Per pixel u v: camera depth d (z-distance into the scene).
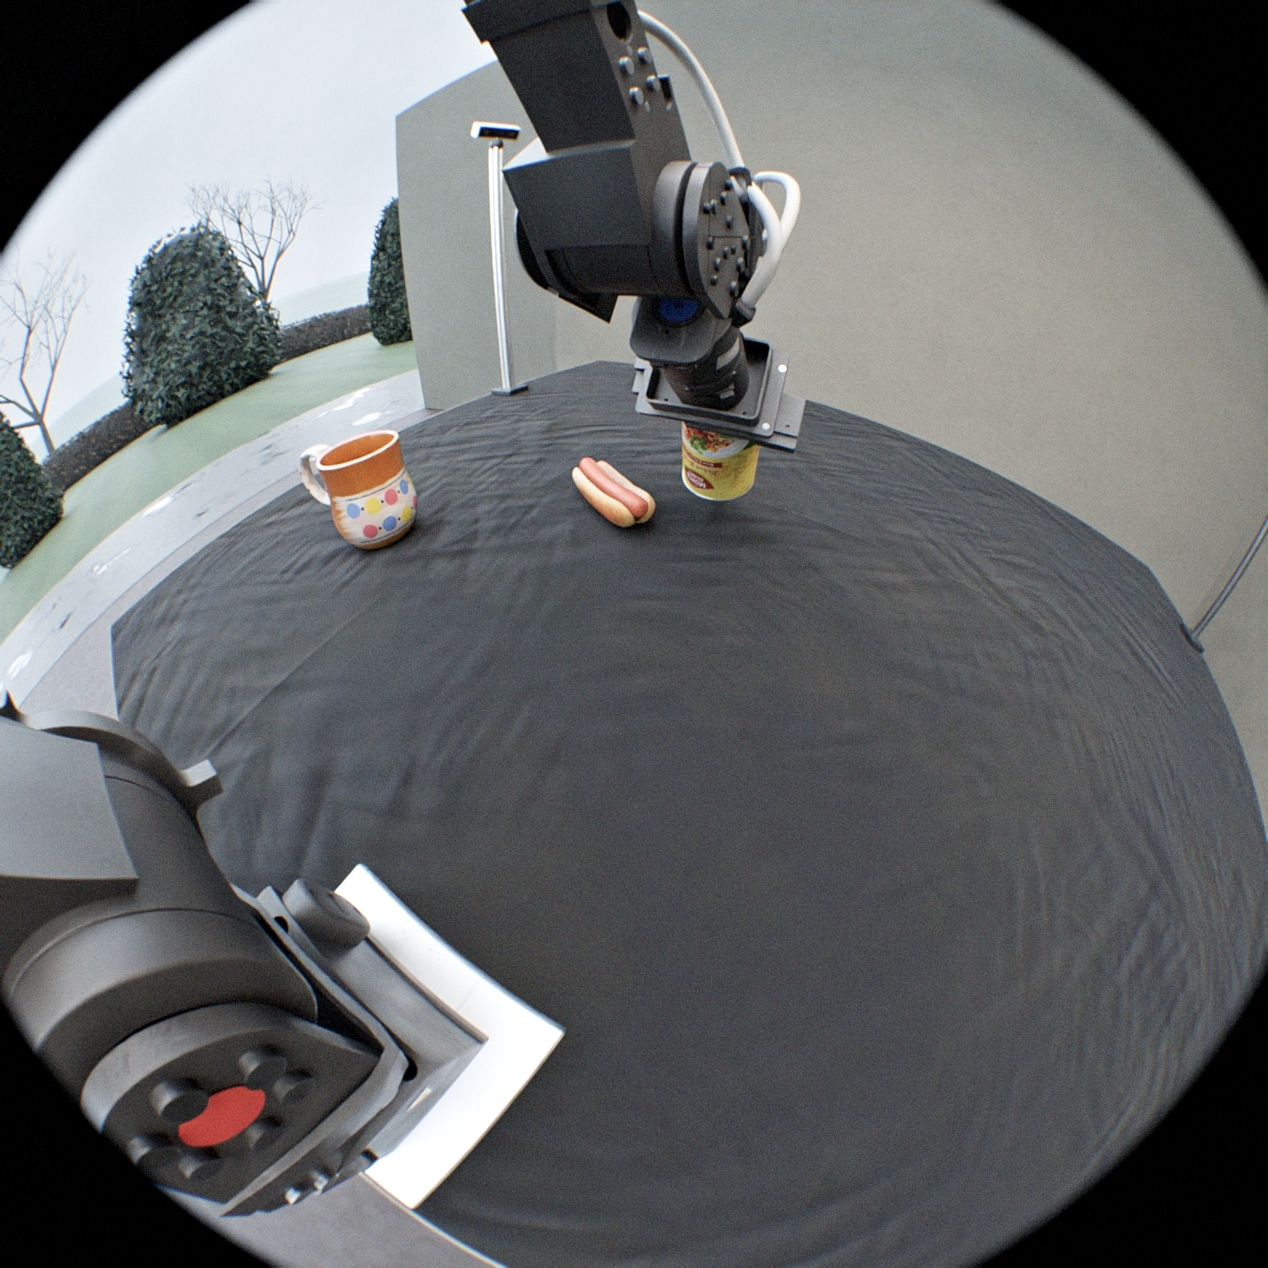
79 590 1.704
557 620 0.322
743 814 0.218
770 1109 0.103
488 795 0.222
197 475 3.163
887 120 0.363
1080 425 0.566
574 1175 0.080
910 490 0.544
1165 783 0.177
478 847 0.200
